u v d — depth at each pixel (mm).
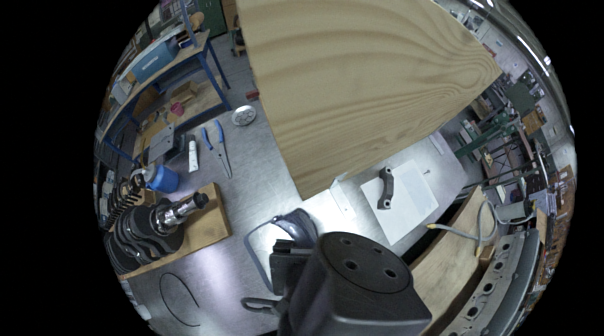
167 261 188
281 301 81
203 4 1120
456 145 1804
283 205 331
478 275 295
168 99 1286
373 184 389
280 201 333
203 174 316
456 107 293
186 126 1199
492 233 357
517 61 1654
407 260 477
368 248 80
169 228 168
